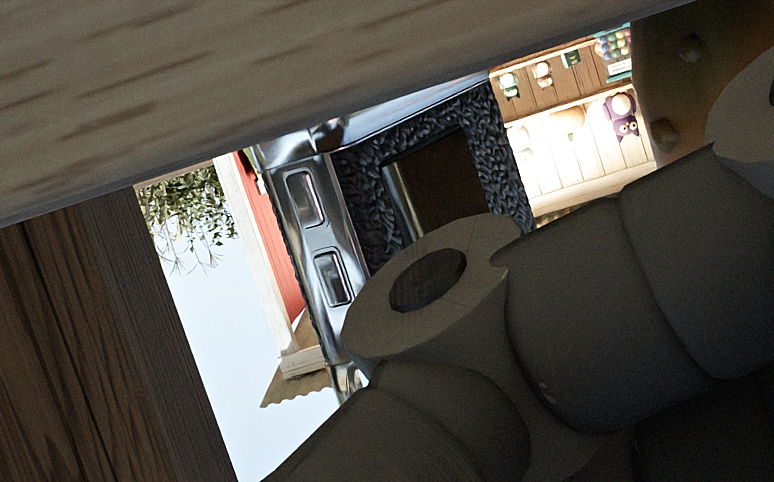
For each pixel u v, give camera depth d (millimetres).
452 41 126
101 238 780
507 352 104
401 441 100
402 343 104
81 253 763
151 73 130
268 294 8327
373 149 188
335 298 186
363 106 130
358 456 99
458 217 204
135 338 785
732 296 97
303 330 9250
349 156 184
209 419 859
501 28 125
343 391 190
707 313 98
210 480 831
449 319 103
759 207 96
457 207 204
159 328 824
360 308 112
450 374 103
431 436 100
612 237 100
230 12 128
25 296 771
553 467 107
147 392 779
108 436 780
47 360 776
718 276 97
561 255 102
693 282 98
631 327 100
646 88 372
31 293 770
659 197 99
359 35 127
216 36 128
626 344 100
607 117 9493
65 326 771
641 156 9695
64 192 133
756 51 347
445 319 103
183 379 837
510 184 221
